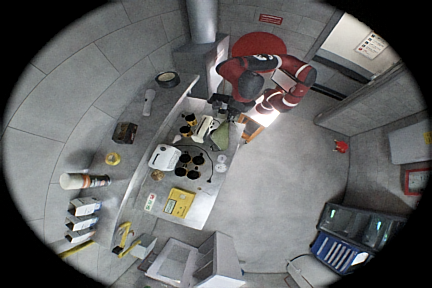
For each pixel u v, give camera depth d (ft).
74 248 0.758
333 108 5.270
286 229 4.864
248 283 2.935
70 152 1.032
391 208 2.340
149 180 3.048
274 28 2.281
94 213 1.120
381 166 3.779
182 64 2.195
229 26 2.576
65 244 0.758
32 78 0.376
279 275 3.504
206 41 1.946
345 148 6.022
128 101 1.664
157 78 1.685
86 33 0.514
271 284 2.772
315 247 3.856
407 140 2.451
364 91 3.208
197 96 3.418
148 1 0.654
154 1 0.707
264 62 1.359
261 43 2.676
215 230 4.929
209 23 1.492
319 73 6.244
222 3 1.706
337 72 5.479
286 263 4.008
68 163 1.025
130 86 1.544
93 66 0.860
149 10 0.805
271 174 5.889
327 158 6.158
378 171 3.860
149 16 0.899
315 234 4.625
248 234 4.838
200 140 3.071
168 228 4.904
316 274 2.284
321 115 6.266
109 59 0.975
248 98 1.311
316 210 5.154
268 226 4.968
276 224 4.992
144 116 1.616
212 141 3.434
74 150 1.082
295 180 5.768
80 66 0.728
